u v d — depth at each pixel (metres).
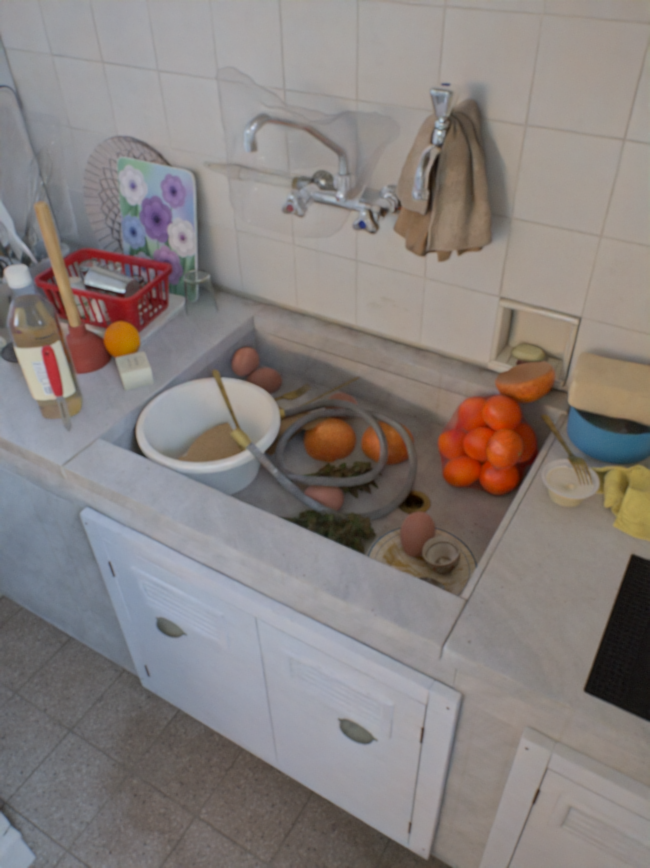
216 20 1.284
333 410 1.433
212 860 1.582
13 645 2.014
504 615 0.973
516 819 1.148
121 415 1.327
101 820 1.650
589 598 0.992
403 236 1.260
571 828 1.070
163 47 1.376
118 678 1.928
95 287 1.498
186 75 1.386
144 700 1.878
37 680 1.928
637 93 1.008
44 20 1.490
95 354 1.424
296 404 1.553
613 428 1.226
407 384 1.469
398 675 1.079
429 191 1.164
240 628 1.273
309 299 1.555
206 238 1.611
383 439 1.365
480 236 1.167
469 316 1.367
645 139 1.036
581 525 1.096
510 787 1.099
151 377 1.388
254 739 1.562
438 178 1.102
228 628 1.299
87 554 1.510
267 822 1.640
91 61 1.489
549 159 1.122
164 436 1.377
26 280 1.163
